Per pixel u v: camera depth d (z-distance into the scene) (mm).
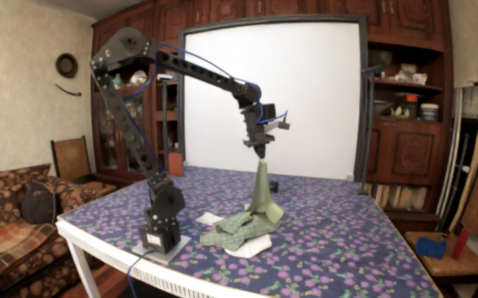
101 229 594
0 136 1139
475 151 900
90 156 2153
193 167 1471
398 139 1173
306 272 450
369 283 383
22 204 1061
